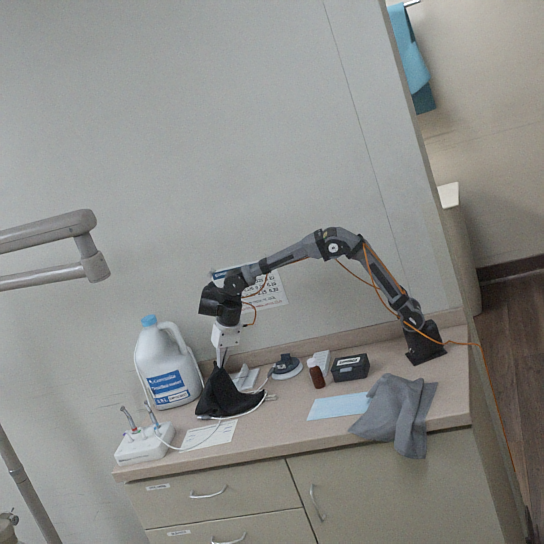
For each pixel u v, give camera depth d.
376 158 2.116
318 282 2.295
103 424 2.662
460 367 2.038
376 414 1.937
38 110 2.256
